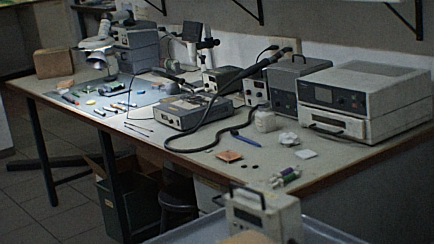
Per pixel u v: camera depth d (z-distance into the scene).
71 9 5.700
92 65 2.907
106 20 2.940
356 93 1.873
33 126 3.532
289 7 2.527
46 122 5.410
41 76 3.402
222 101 2.342
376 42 2.209
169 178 3.868
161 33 3.437
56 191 3.917
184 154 2.044
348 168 1.785
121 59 3.185
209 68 3.144
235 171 1.855
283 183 1.719
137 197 3.033
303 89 2.066
